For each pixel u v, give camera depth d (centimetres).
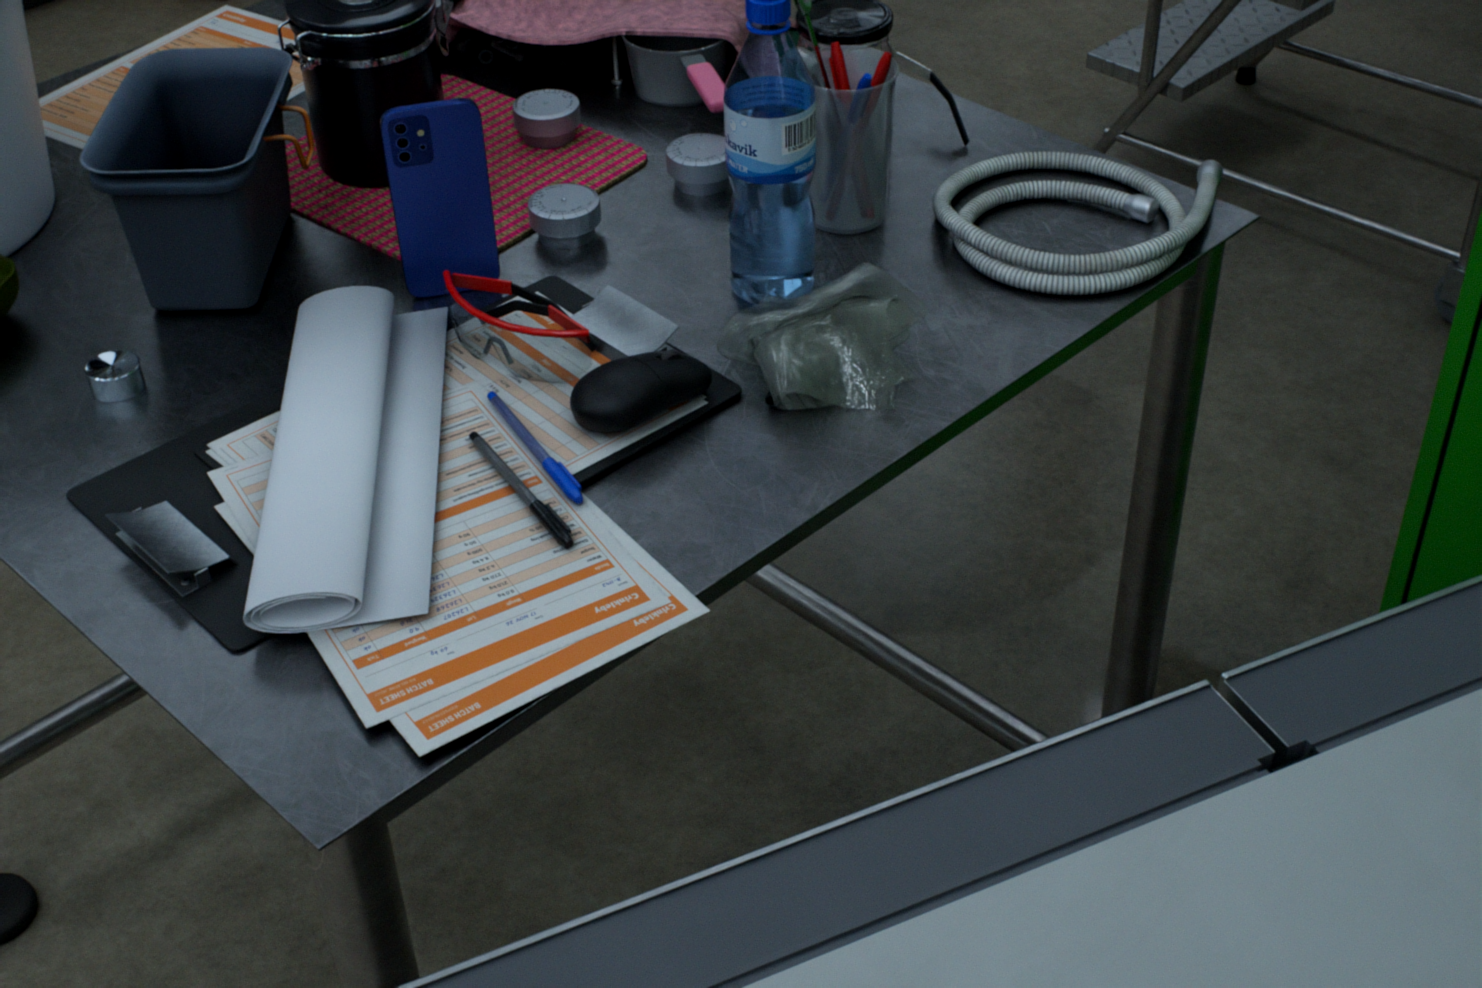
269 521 124.0
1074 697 244.4
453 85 179.9
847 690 246.4
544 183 164.5
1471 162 352.3
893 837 94.8
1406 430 287.8
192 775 237.3
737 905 91.6
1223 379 299.5
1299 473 280.1
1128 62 337.4
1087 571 263.9
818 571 265.2
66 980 213.0
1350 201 342.2
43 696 249.2
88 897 222.4
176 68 155.8
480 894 221.2
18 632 259.2
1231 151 358.0
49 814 232.8
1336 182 347.7
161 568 124.8
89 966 214.5
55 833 230.3
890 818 95.8
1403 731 99.6
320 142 164.1
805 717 242.7
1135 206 156.6
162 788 235.7
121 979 213.0
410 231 147.0
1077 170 164.0
